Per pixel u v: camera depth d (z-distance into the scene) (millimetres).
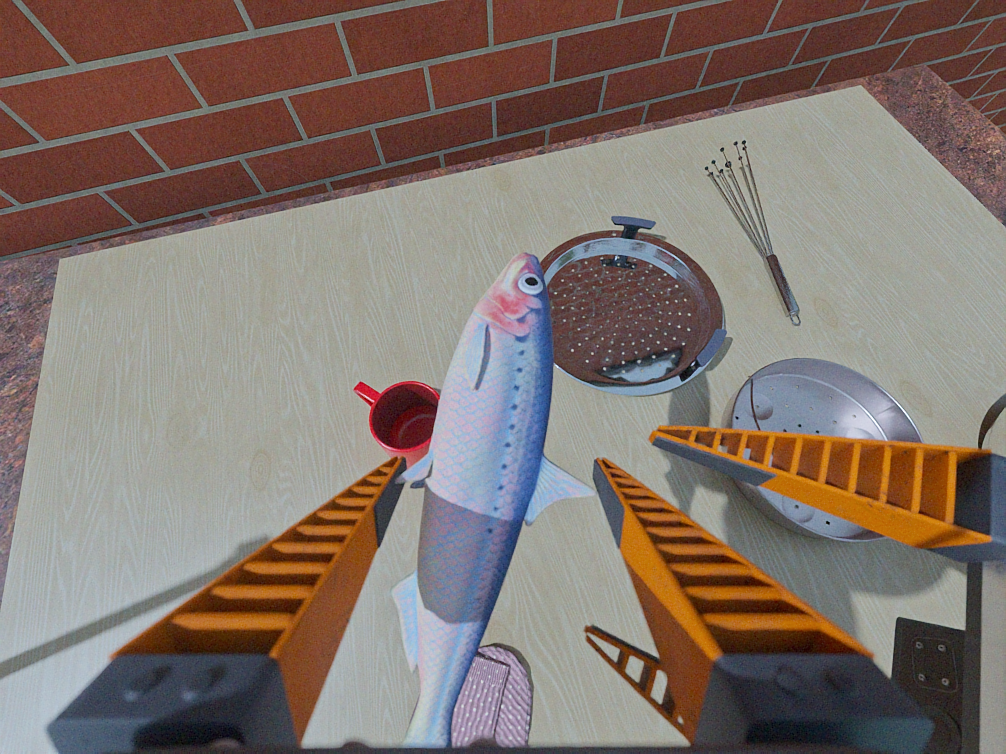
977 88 1130
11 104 522
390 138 718
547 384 179
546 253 620
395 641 423
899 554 451
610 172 685
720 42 763
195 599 93
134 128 585
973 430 505
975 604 142
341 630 110
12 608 438
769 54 820
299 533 122
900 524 140
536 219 646
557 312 575
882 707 71
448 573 153
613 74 749
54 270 617
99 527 470
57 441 511
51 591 444
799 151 701
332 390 534
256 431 513
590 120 818
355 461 497
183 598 440
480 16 603
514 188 673
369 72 620
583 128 829
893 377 534
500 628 426
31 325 579
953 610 429
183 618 87
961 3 865
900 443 143
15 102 521
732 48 782
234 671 75
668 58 757
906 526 140
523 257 197
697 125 729
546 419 176
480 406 166
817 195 660
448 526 156
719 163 691
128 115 570
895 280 594
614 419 515
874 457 147
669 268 605
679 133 721
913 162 687
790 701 71
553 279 599
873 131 718
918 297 582
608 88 770
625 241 609
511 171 689
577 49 690
